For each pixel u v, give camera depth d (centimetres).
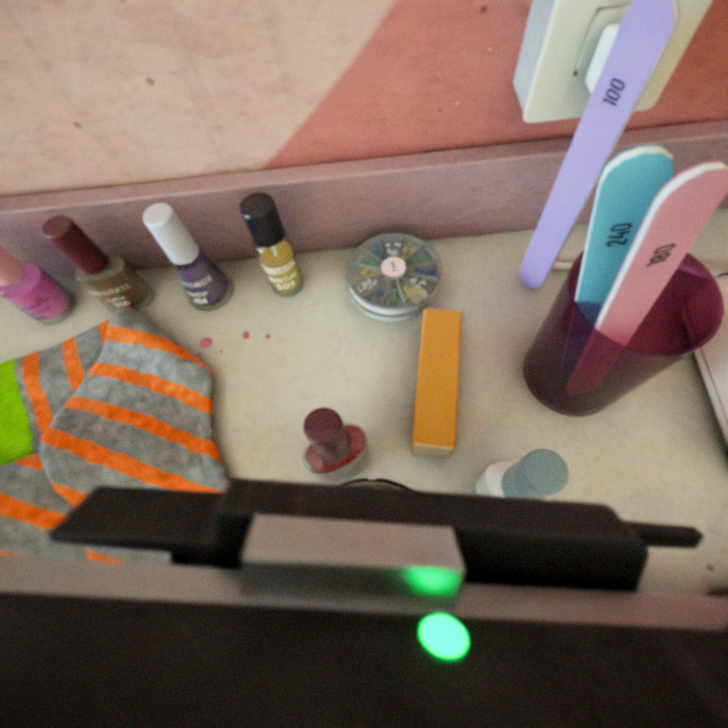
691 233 14.1
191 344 31.1
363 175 27.7
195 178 28.3
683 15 19.8
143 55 22.5
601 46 19.9
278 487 5.3
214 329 31.5
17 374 29.4
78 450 25.3
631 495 25.0
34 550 24.4
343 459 22.3
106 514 5.2
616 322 19.1
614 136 19.8
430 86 25.2
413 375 29.1
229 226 30.7
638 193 13.9
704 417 26.7
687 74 25.9
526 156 27.5
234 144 27.5
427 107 26.4
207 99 24.8
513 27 22.8
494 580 5.2
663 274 16.1
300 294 32.4
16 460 25.8
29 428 28.0
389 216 31.1
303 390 29.0
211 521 5.3
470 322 30.5
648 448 26.1
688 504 24.6
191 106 25.1
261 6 21.0
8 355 31.6
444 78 24.9
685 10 19.7
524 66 23.5
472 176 28.5
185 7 20.8
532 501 5.6
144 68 23.1
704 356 26.5
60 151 27.0
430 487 25.9
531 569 5.2
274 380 29.5
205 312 32.2
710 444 26.0
